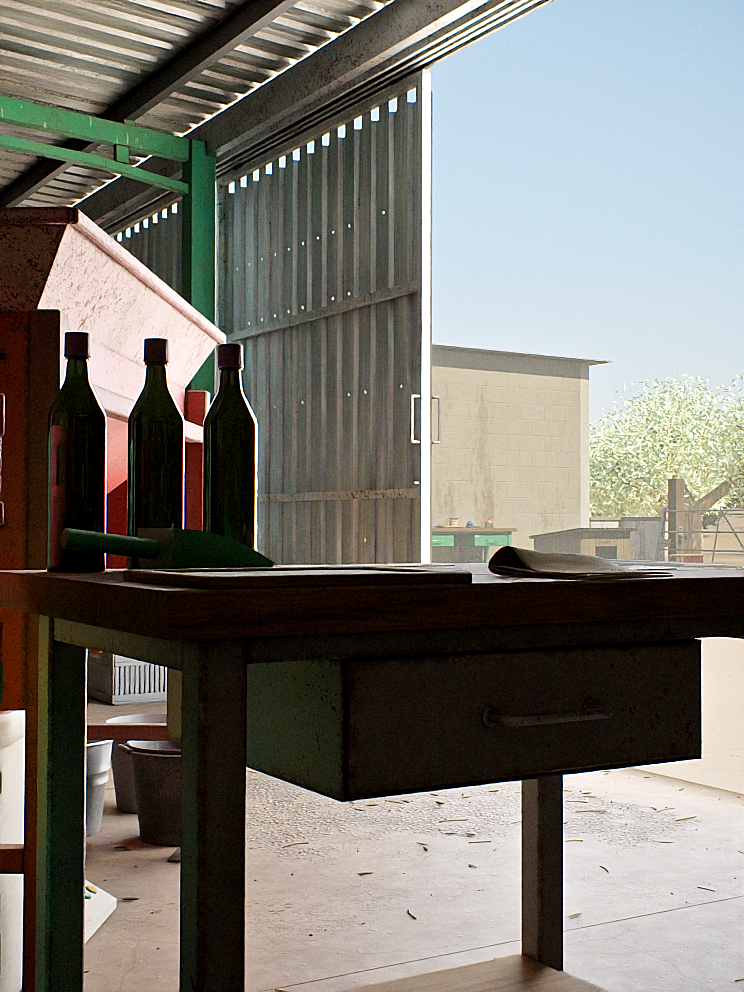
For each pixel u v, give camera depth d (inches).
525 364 668.51
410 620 52.39
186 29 245.28
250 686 60.21
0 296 85.90
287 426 274.13
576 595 56.73
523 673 57.32
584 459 687.23
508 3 204.88
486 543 626.36
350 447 251.57
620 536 639.73
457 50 222.32
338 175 257.15
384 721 53.66
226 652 49.94
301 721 55.93
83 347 65.29
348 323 252.85
